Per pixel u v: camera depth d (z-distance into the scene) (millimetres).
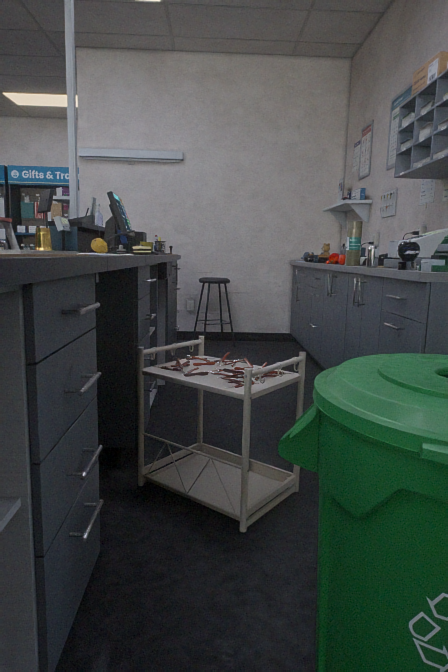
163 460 2077
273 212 5209
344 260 3383
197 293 5326
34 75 5703
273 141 5088
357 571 835
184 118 5021
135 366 2078
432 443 672
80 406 1148
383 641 802
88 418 1226
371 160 4305
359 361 1037
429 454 662
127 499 1881
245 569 1480
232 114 5030
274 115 5046
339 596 893
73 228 2847
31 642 927
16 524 886
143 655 1154
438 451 655
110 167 5076
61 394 998
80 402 1147
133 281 2017
